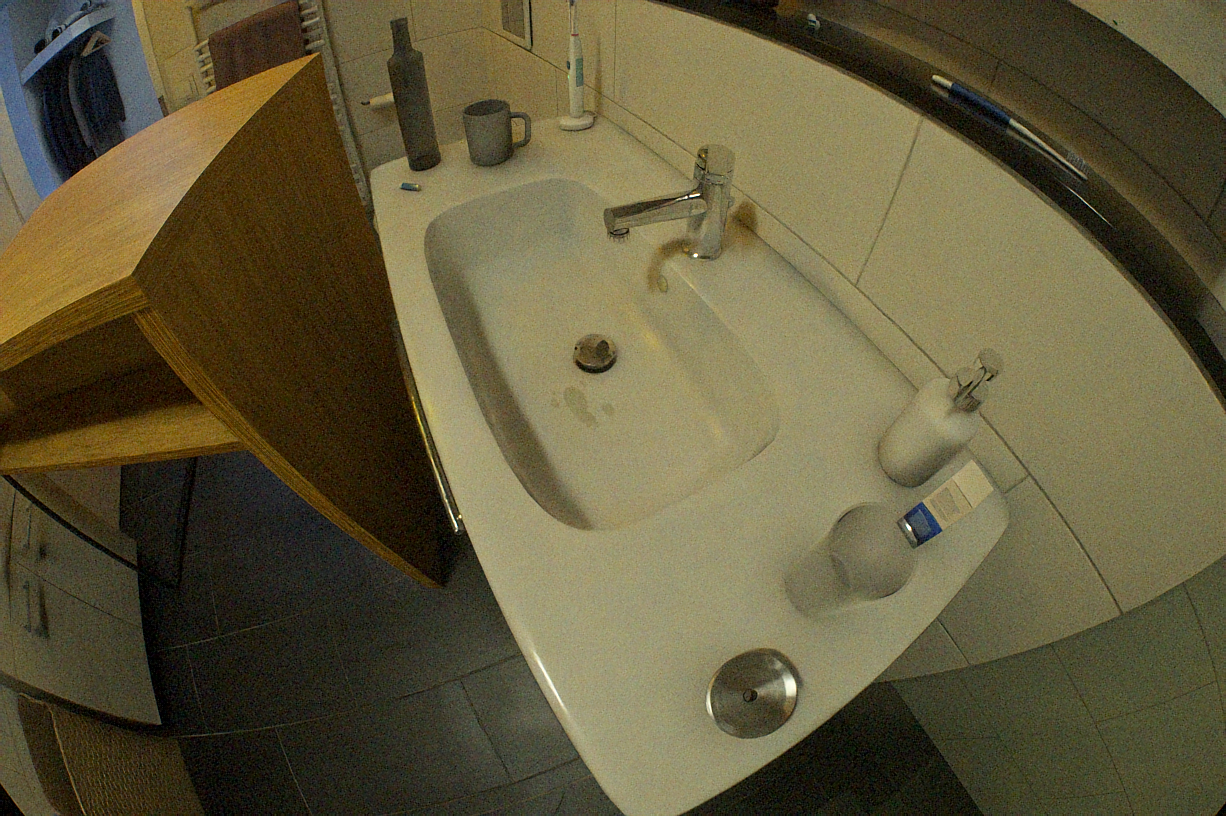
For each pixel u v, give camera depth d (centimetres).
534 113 127.0
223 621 88.1
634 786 23.2
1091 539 27.1
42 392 42.5
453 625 100.9
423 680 90.1
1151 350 19.9
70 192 46.2
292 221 62.4
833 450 42.0
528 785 74.4
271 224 55.2
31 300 23.7
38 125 93.0
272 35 98.1
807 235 55.6
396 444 101.6
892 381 47.4
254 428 45.1
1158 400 19.6
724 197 52.8
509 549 35.6
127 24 128.1
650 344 66.7
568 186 73.7
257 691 77.2
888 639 29.7
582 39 85.4
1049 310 29.3
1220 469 12.6
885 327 49.1
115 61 138.5
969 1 33.2
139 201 34.6
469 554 114.1
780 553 35.6
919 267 42.0
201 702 68.0
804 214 54.6
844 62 38.8
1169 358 18.2
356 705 82.2
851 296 52.5
